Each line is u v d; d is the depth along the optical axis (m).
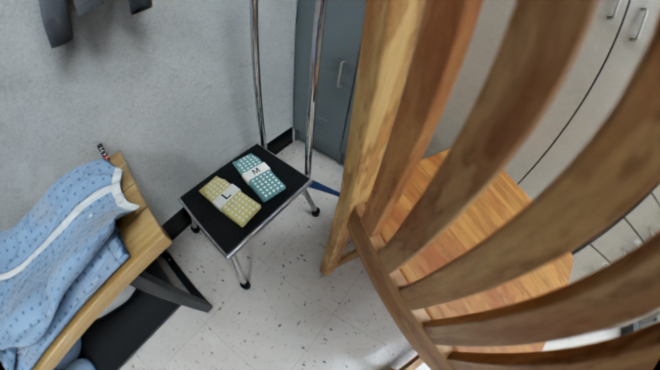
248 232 0.520
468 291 0.131
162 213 0.589
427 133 0.151
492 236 0.105
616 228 0.271
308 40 0.703
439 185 0.143
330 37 0.650
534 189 0.510
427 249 0.294
